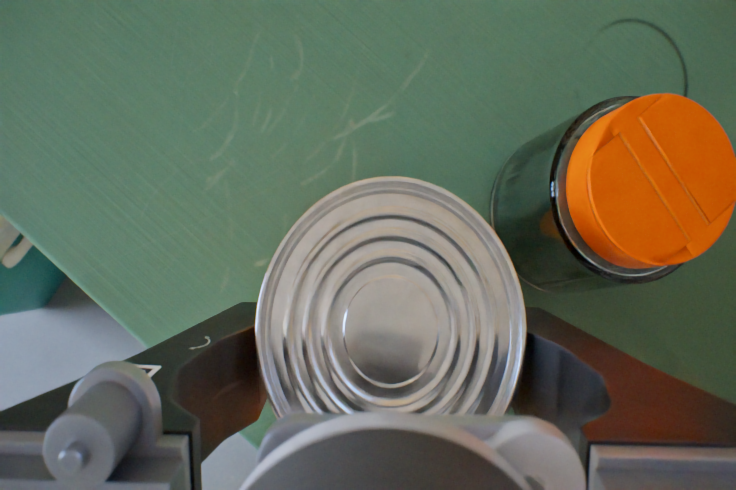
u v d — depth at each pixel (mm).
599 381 147
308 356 174
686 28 289
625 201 184
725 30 289
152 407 116
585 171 188
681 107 186
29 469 114
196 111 283
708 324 283
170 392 137
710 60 288
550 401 169
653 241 184
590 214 188
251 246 281
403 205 177
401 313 175
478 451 90
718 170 185
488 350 175
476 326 175
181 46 285
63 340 1117
